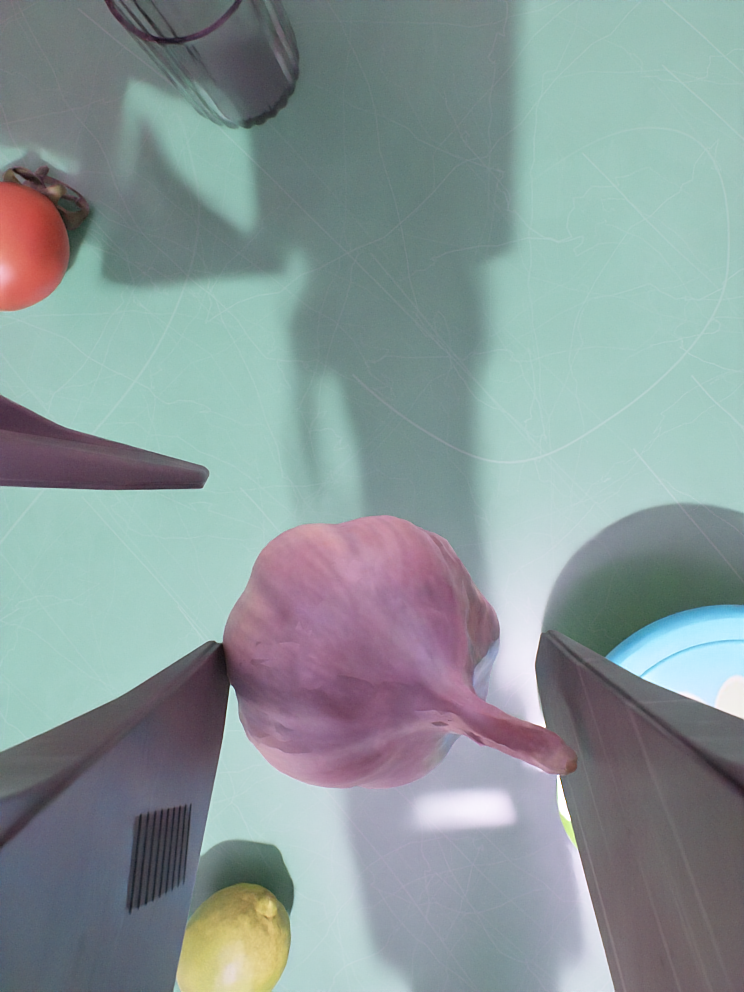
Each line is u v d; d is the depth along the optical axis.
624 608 0.398
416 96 0.393
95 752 0.086
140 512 0.426
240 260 0.409
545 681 0.141
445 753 0.149
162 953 0.107
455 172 0.393
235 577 0.422
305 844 0.428
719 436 0.387
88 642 0.435
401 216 0.398
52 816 0.074
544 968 0.417
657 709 0.094
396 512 0.409
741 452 0.386
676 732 0.086
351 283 0.403
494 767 0.412
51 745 0.088
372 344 0.404
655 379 0.388
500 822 0.414
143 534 0.426
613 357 0.390
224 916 0.390
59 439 0.141
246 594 0.142
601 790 0.111
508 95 0.387
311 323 0.407
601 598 0.399
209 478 0.420
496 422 0.399
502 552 0.404
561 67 0.383
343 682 0.130
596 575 0.399
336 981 0.432
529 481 0.399
